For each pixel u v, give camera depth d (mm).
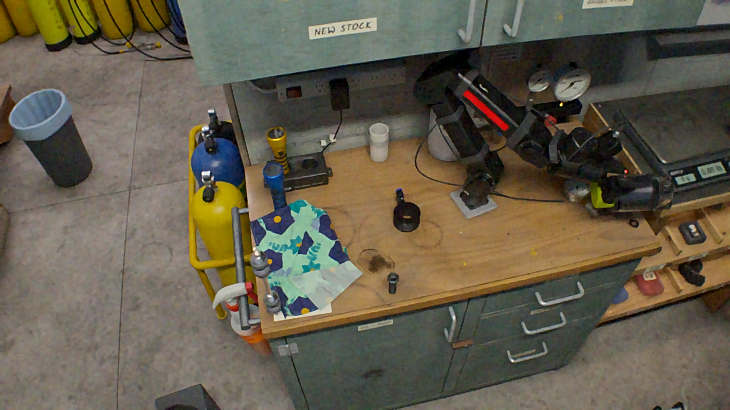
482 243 1257
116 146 2802
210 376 1978
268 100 1286
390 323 1276
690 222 1577
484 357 1604
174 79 3162
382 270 1217
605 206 1159
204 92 3067
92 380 1962
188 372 1988
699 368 1918
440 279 1198
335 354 1349
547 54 1347
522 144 1090
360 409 1734
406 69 1303
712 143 1332
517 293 1306
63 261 2326
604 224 1281
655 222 1307
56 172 2519
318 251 1235
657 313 2085
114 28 3423
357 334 1285
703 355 1951
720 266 1849
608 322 2072
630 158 1374
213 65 841
